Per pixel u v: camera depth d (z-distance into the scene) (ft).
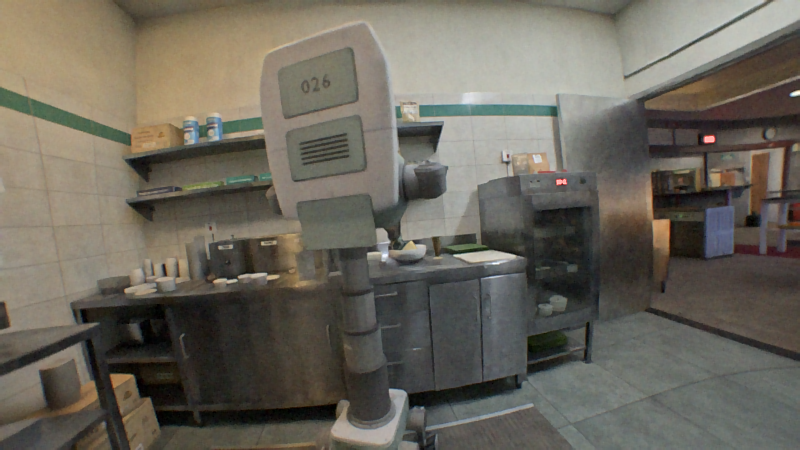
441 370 4.729
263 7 6.095
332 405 5.247
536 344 5.719
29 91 3.682
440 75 6.693
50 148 3.869
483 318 4.747
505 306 4.778
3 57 3.519
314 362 4.558
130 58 5.639
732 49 4.911
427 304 4.618
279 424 4.696
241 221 6.398
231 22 6.035
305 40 2.425
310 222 2.830
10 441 2.298
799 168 19.984
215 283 4.496
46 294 3.648
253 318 4.402
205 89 6.095
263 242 5.582
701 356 4.897
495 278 4.721
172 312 4.309
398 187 2.773
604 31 7.126
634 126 7.019
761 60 12.659
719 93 15.409
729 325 5.860
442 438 4.128
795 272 8.909
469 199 6.958
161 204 6.143
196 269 5.446
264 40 6.169
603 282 7.178
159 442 4.058
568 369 5.467
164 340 4.858
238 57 6.130
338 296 4.451
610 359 5.487
